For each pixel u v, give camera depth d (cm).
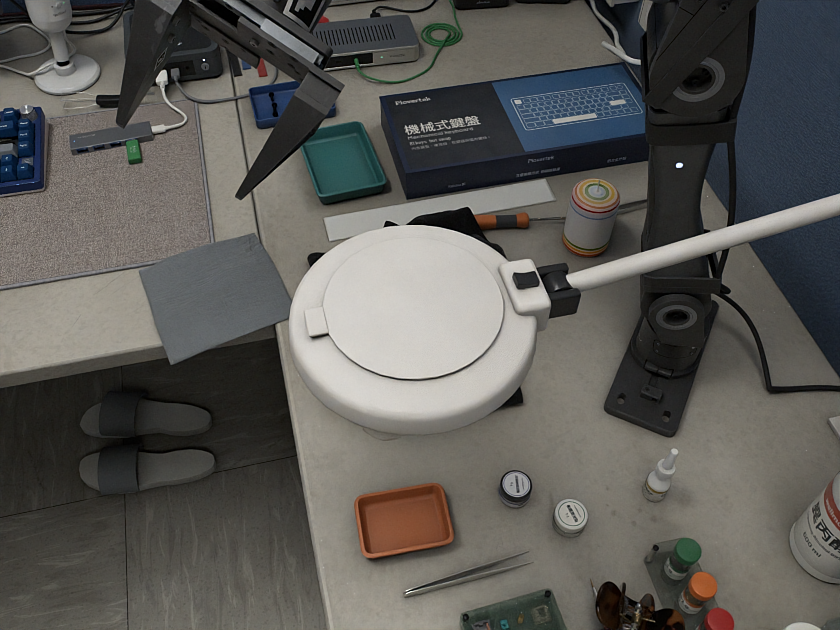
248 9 52.9
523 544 74.9
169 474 157.8
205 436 165.3
